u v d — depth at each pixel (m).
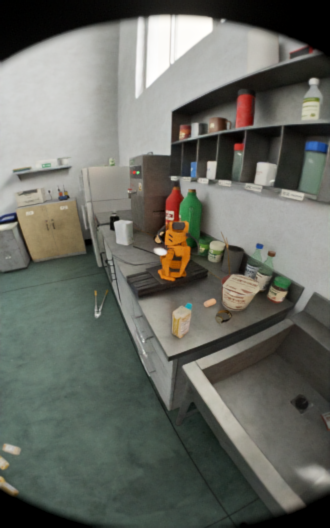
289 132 0.417
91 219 2.092
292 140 0.437
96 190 1.926
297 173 0.520
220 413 0.343
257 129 0.488
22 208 2.137
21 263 2.369
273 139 0.555
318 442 0.357
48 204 2.270
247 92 0.465
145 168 1.088
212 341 0.535
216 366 0.477
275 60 0.330
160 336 0.545
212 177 0.805
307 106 0.334
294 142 0.444
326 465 0.287
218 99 0.628
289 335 0.617
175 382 0.653
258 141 0.555
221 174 0.743
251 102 0.488
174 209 1.136
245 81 0.430
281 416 0.458
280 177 0.503
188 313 0.503
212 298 0.711
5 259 2.228
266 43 0.289
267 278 0.688
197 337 0.543
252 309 0.655
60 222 2.482
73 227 2.606
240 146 0.596
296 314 0.625
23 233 2.321
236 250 0.882
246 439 0.286
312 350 0.532
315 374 0.523
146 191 1.183
